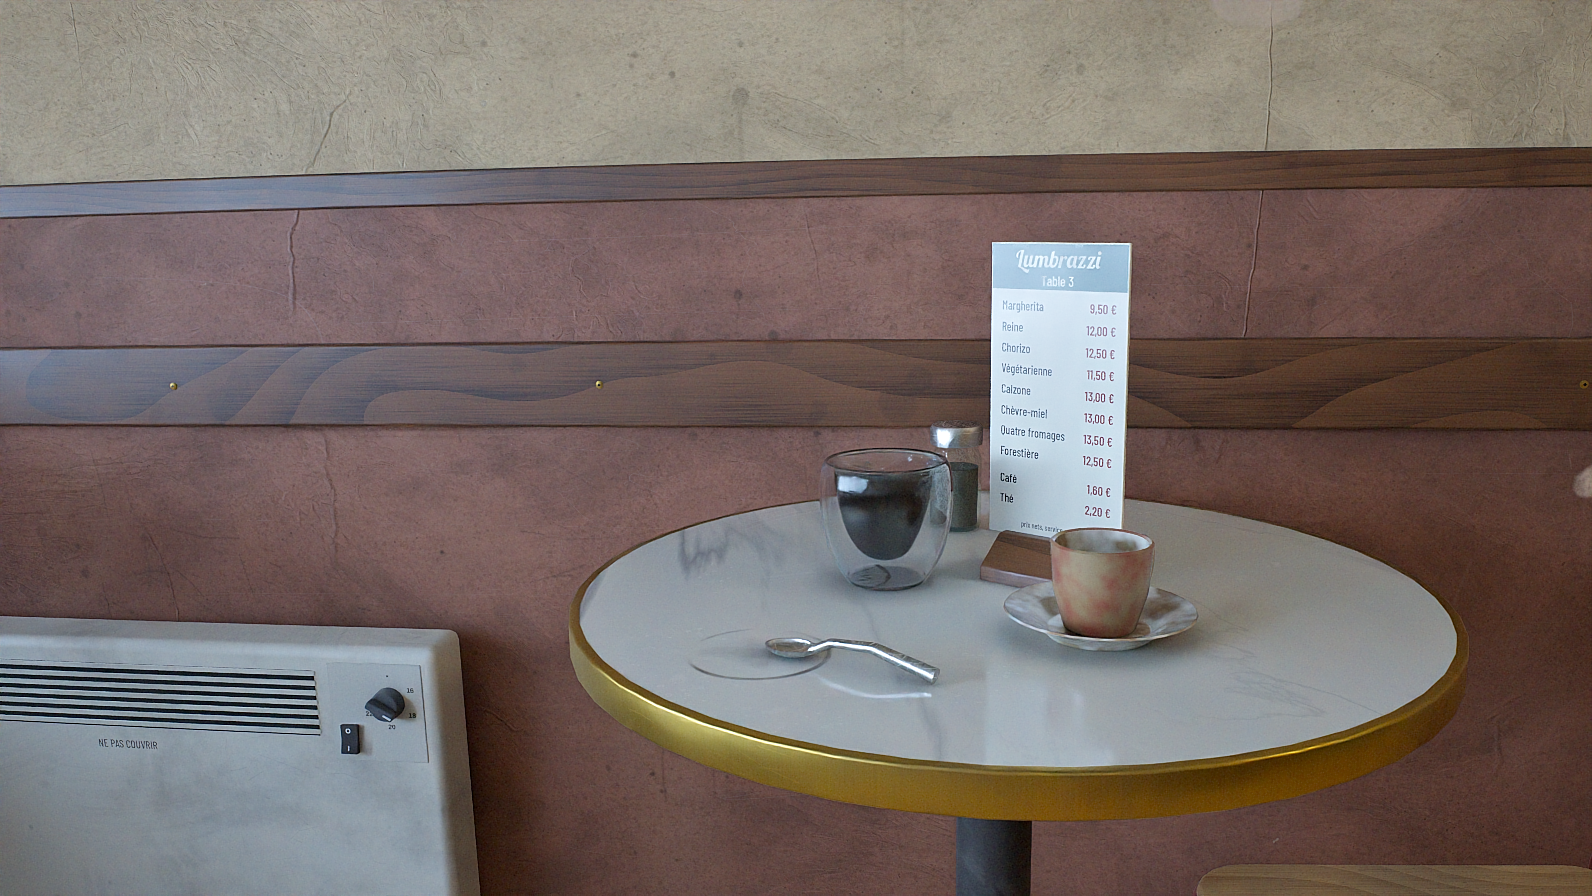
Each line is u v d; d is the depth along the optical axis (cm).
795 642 77.1
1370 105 111.1
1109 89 113.7
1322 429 117.2
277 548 133.2
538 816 135.8
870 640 78.6
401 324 126.4
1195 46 112.0
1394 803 123.6
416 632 128.4
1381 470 117.3
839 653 76.4
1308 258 114.3
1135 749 62.2
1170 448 119.3
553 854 136.5
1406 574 89.5
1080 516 88.3
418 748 125.2
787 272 120.5
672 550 100.0
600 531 128.2
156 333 130.0
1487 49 109.0
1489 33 108.7
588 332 124.2
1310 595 85.4
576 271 123.1
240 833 130.1
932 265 118.7
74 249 129.3
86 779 131.2
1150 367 116.6
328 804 128.0
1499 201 111.2
